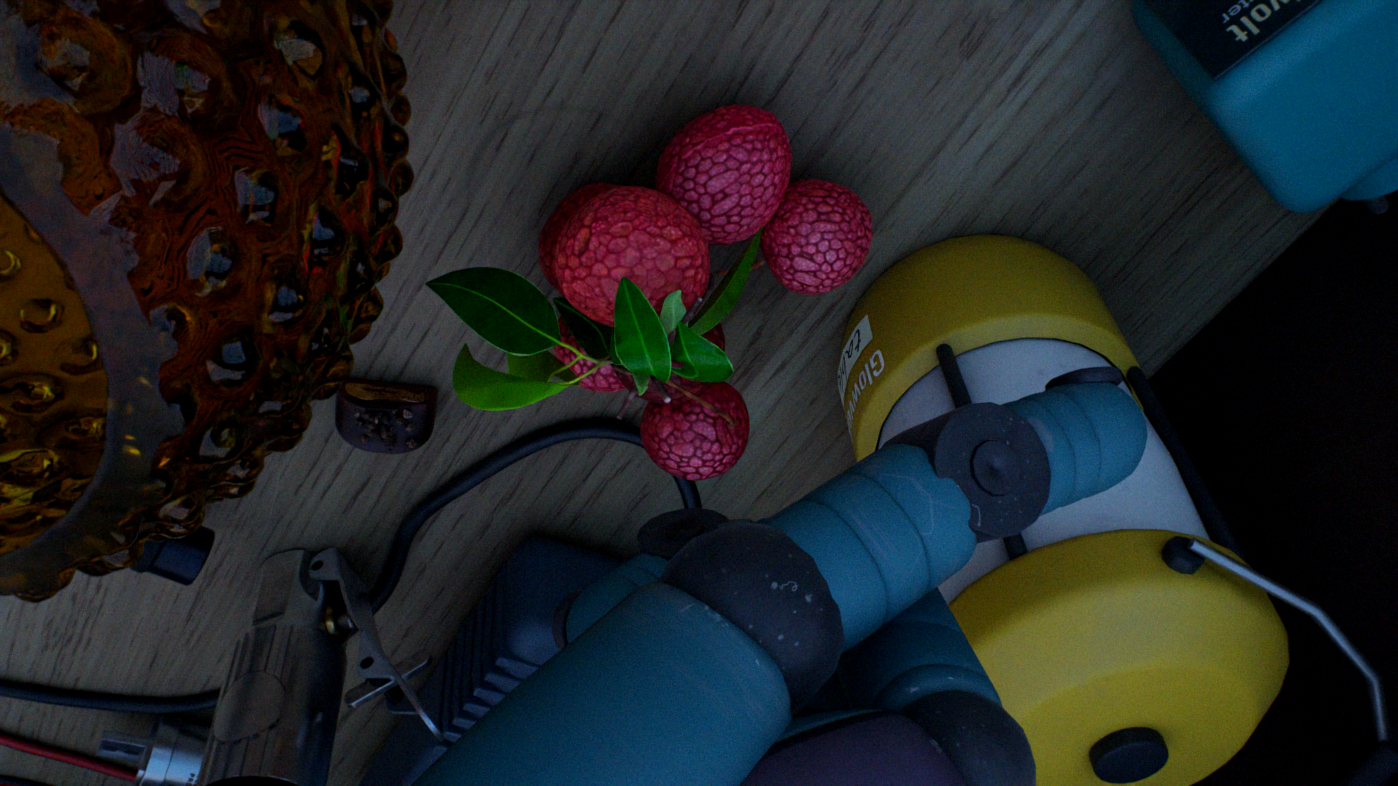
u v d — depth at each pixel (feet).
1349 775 0.886
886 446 0.489
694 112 1.062
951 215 1.160
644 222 0.912
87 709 1.547
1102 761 0.869
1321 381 1.127
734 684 0.396
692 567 0.430
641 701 0.382
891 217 1.155
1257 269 1.239
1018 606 0.845
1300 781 1.003
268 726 1.198
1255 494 1.146
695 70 1.036
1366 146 0.909
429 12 0.981
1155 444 0.987
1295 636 1.055
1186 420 1.254
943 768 0.404
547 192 1.103
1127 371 1.099
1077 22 1.038
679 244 0.920
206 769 1.185
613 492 1.370
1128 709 0.853
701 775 0.375
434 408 1.233
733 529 0.443
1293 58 0.857
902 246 1.179
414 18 0.983
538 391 0.956
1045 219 1.173
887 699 0.449
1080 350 1.063
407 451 1.236
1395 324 1.080
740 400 1.112
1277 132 0.893
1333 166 0.918
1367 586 1.013
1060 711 0.849
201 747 1.530
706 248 0.953
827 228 1.046
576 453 1.324
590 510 1.386
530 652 1.279
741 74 1.042
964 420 0.475
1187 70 0.917
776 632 0.418
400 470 1.317
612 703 0.382
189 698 1.539
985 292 1.083
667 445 1.090
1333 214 1.185
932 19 1.024
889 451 0.477
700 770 0.376
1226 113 0.886
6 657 1.465
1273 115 0.883
